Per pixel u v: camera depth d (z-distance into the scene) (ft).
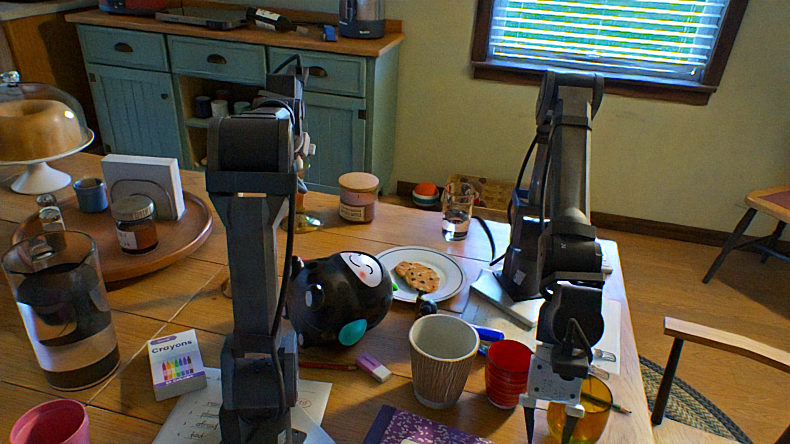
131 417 2.545
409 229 4.210
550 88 2.646
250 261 1.871
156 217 3.913
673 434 3.847
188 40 8.382
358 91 8.047
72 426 2.235
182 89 9.049
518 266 3.358
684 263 8.726
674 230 9.293
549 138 2.682
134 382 2.730
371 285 2.891
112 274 3.286
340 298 2.776
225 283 3.430
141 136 9.488
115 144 9.720
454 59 8.966
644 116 8.615
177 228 3.820
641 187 9.143
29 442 2.140
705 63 8.181
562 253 2.261
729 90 8.144
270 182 1.815
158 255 3.514
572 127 2.534
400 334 3.141
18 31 8.742
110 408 2.584
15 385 2.689
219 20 8.289
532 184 3.120
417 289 3.455
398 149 9.970
